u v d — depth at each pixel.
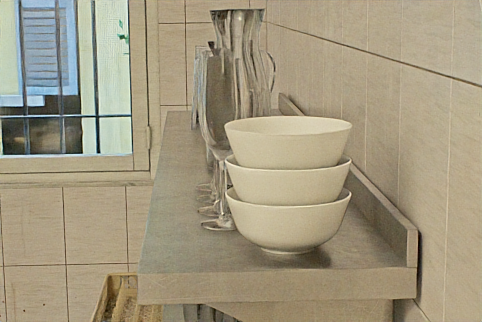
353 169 1.288
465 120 0.804
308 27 1.851
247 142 0.972
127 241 2.950
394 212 1.029
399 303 1.076
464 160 0.809
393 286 0.962
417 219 0.982
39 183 2.912
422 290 0.967
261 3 2.831
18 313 2.976
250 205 0.977
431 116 0.918
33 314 2.979
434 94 0.905
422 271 0.965
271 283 0.957
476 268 0.780
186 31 2.837
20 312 2.976
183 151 1.702
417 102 0.973
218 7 2.828
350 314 1.080
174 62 2.853
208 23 2.835
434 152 0.909
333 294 0.961
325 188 0.977
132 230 2.943
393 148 1.092
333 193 0.992
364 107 1.271
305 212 0.966
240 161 1.000
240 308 1.073
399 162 1.066
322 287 0.960
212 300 0.958
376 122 1.189
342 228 1.123
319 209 0.970
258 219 0.980
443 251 0.883
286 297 0.960
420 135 0.963
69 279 2.963
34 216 2.921
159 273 0.951
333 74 1.538
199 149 1.722
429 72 0.925
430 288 0.934
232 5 2.828
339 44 1.479
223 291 0.956
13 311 2.974
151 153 2.936
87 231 2.937
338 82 1.488
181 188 1.371
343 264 0.972
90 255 2.952
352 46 1.355
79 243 2.943
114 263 2.962
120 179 2.947
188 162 1.587
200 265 0.975
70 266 2.956
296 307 1.076
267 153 0.964
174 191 1.350
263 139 0.957
